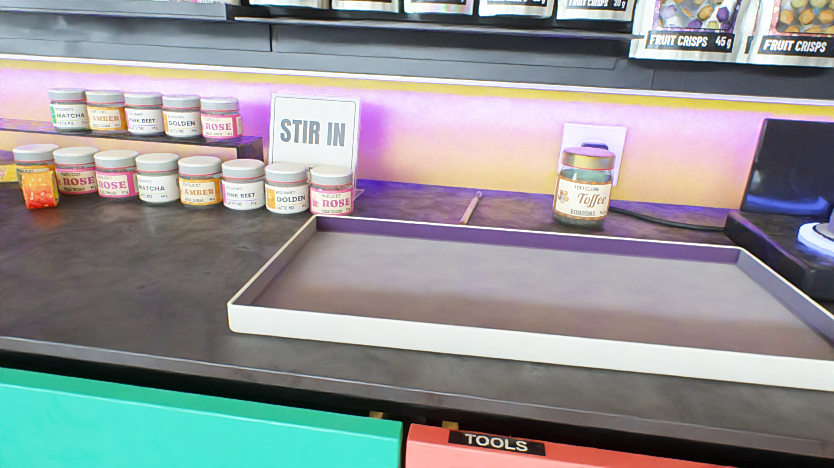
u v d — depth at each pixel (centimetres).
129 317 37.5
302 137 67.9
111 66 78.6
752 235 53.2
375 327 34.7
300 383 32.3
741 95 66.1
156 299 40.2
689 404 31.0
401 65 70.6
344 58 71.4
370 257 49.0
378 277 44.9
